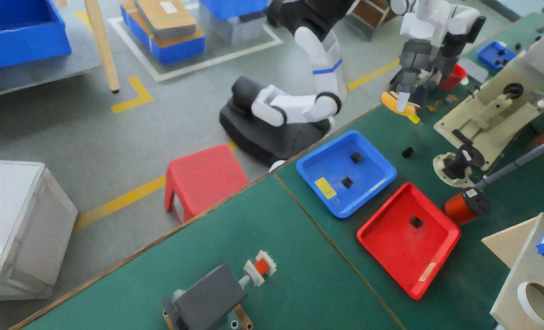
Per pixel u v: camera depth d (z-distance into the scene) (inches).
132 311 24.77
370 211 36.47
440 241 36.49
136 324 24.35
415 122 48.11
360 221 35.30
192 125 73.44
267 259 18.78
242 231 30.98
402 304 30.93
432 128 48.82
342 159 39.96
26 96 66.43
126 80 76.14
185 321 14.52
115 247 53.92
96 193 58.43
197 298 15.10
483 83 61.59
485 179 40.56
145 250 27.64
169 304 17.98
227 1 83.90
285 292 28.67
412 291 31.46
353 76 102.11
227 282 15.88
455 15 46.11
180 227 29.62
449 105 53.84
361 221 35.34
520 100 50.59
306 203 34.82
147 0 79.08
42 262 44.76
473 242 37.79
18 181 40.35
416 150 44.82
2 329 44.00
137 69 79.16
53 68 63.49
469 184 43.01
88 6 54.38
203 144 71.13
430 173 42.82
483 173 45.74
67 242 52.01
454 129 47.00
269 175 35.70
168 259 27.69
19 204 38.81
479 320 32.08
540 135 54.77
